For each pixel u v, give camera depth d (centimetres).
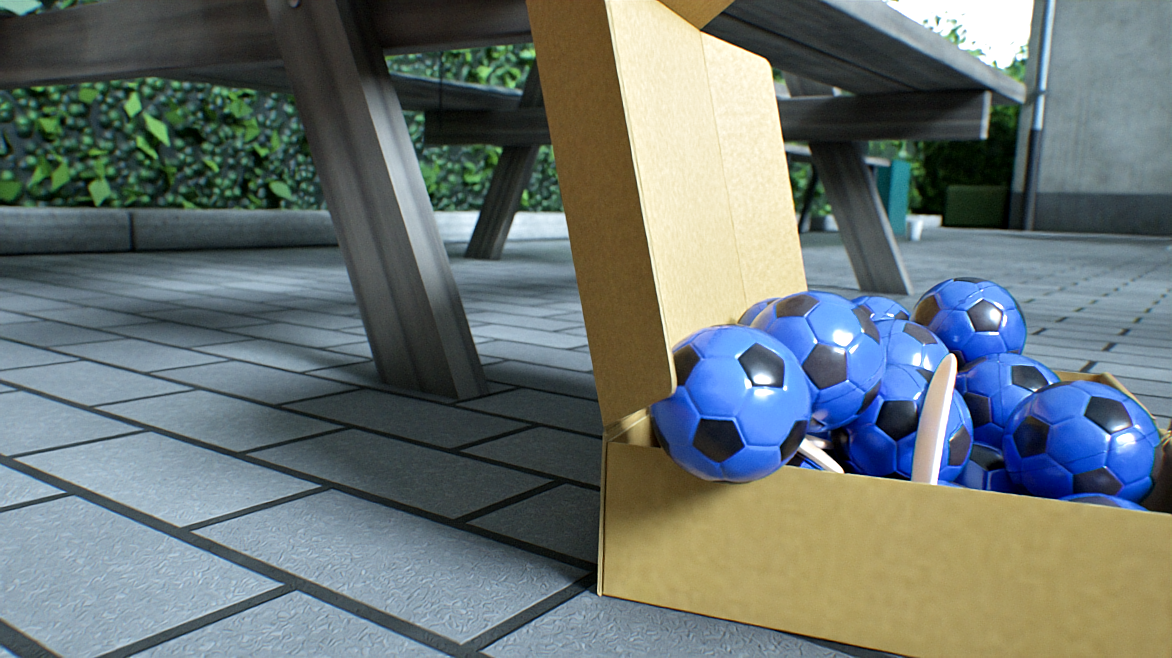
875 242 188.2
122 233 233.3
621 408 37.7
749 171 69.9
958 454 40.0
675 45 60.6
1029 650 34.3
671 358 33.1
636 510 39.6
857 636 36.7
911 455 39.5
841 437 41.6
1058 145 801.6
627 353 36.2
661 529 39.2
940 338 50.6
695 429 33.2
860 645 36.7
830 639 37.1
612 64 32.7
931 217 837.8
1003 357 47.3
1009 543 34.1
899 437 39.6
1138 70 762.2
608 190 34.9
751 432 32.7
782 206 71.9
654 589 39.7
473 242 253.4
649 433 45.0
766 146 71.2
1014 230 827.6
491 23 77.6
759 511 37.5
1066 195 800.7
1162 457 39.1
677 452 34.3
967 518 34.5
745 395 32.7
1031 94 809.9
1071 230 801.1
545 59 38.0
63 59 120.3
